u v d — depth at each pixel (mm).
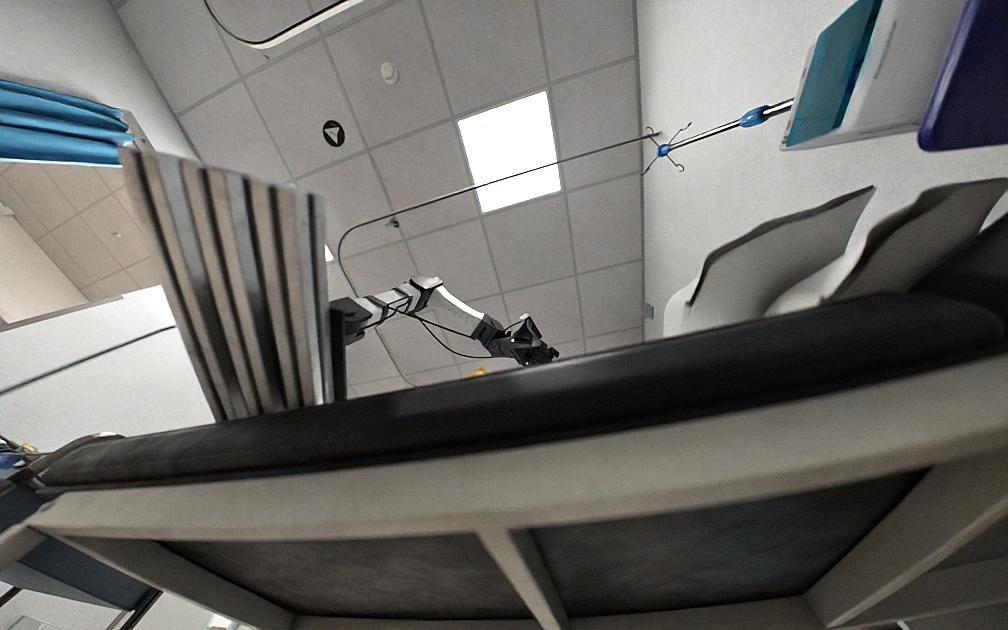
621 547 261
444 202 1600
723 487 127
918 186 459
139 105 1245
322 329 279
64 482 298
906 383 139
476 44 1234
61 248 2198
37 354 813
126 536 213
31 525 235
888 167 498
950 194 249
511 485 158
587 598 348
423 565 306
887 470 118
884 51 261
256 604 423
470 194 1572
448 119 1391
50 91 902
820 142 370
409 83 1319
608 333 2005
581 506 139
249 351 267
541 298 1887
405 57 1267
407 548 282
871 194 349
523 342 560
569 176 1504
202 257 241
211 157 1510
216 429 290
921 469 189
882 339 157
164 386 1156
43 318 842
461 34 1217
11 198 1976
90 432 899
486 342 718
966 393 122
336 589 379
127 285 2366
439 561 297
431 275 1835
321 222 230
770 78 685
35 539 235
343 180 1558
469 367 2223
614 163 1461
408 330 2066
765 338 186
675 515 226
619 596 341
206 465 248
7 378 738
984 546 349
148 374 1110
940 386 130
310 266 232
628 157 1443
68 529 223
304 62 1283
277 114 1398
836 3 496
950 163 408
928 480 187
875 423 127
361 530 165
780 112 489
